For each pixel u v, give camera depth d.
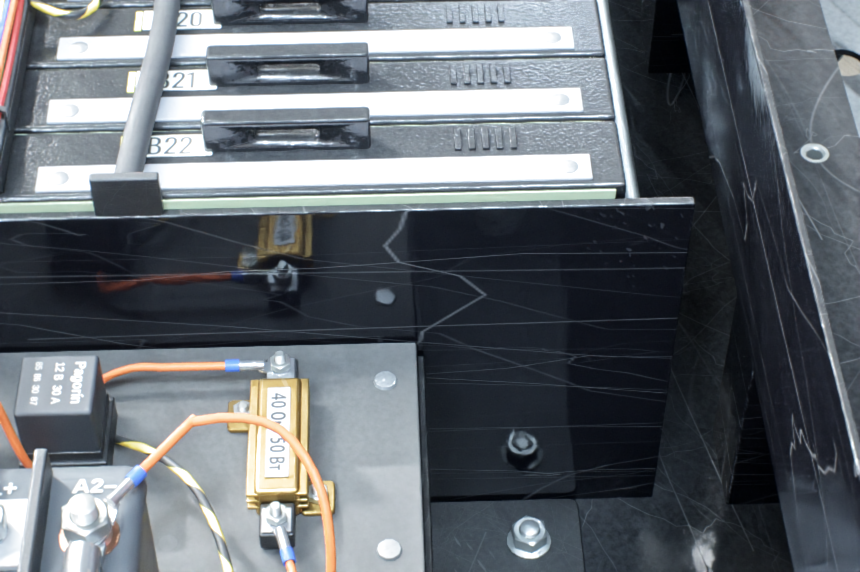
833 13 0.813
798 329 0.593
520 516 0.761
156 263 0.659
